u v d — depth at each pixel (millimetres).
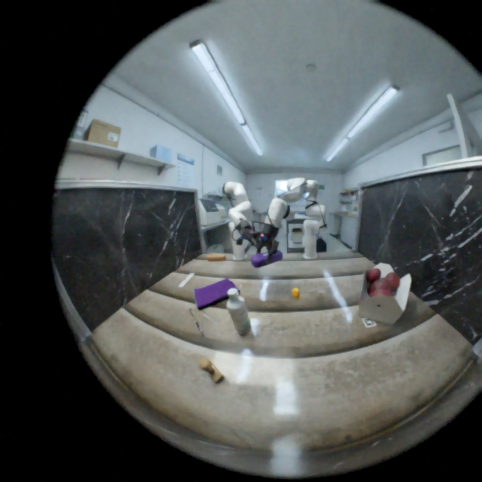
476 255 166
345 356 251
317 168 4519
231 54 419
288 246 2644
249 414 101
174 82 459
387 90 747
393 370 168
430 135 974
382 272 508
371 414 81
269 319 404
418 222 444
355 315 402
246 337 319
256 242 586
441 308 270
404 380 128
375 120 1417
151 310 304
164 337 224
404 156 1624
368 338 294
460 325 161
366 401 115
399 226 575
